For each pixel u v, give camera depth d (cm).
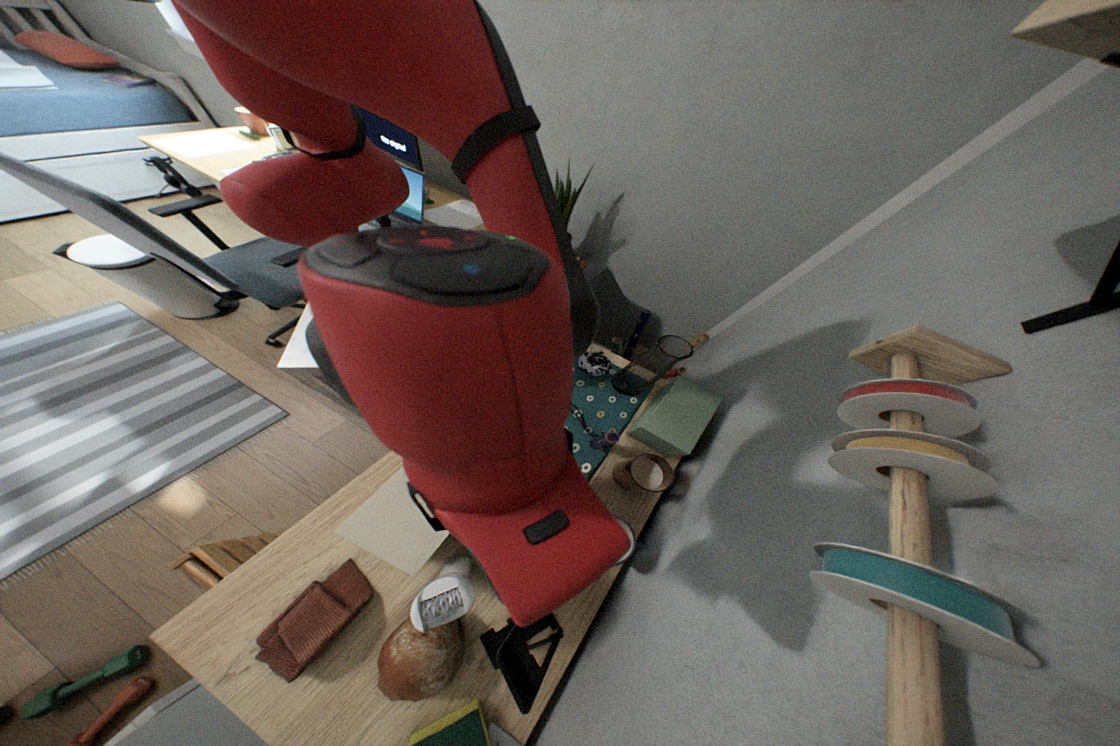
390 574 41.4
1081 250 28.4
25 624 85.9
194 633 35.2
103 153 184.4
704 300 119.6
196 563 57.5
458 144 16.7
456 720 33.5
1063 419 20.3
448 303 6.7
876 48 57.0
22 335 132.2
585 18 73.3
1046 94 52.4
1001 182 47.3
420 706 34.9
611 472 55.5
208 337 147.6
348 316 6.8
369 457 128.1
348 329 7.0
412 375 7.4
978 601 13.3
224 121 190.7
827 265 83.3
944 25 52.1
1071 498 17.5
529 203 17.0
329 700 34.0
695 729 23.6
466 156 16.6
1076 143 40.3
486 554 12.2
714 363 98.5
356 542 36.4
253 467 118.5
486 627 39.9
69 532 98.2
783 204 82.9
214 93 172.5
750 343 84.9
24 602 88.3
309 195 35.9
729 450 50.8
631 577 45.5
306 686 34.3
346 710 33.8
